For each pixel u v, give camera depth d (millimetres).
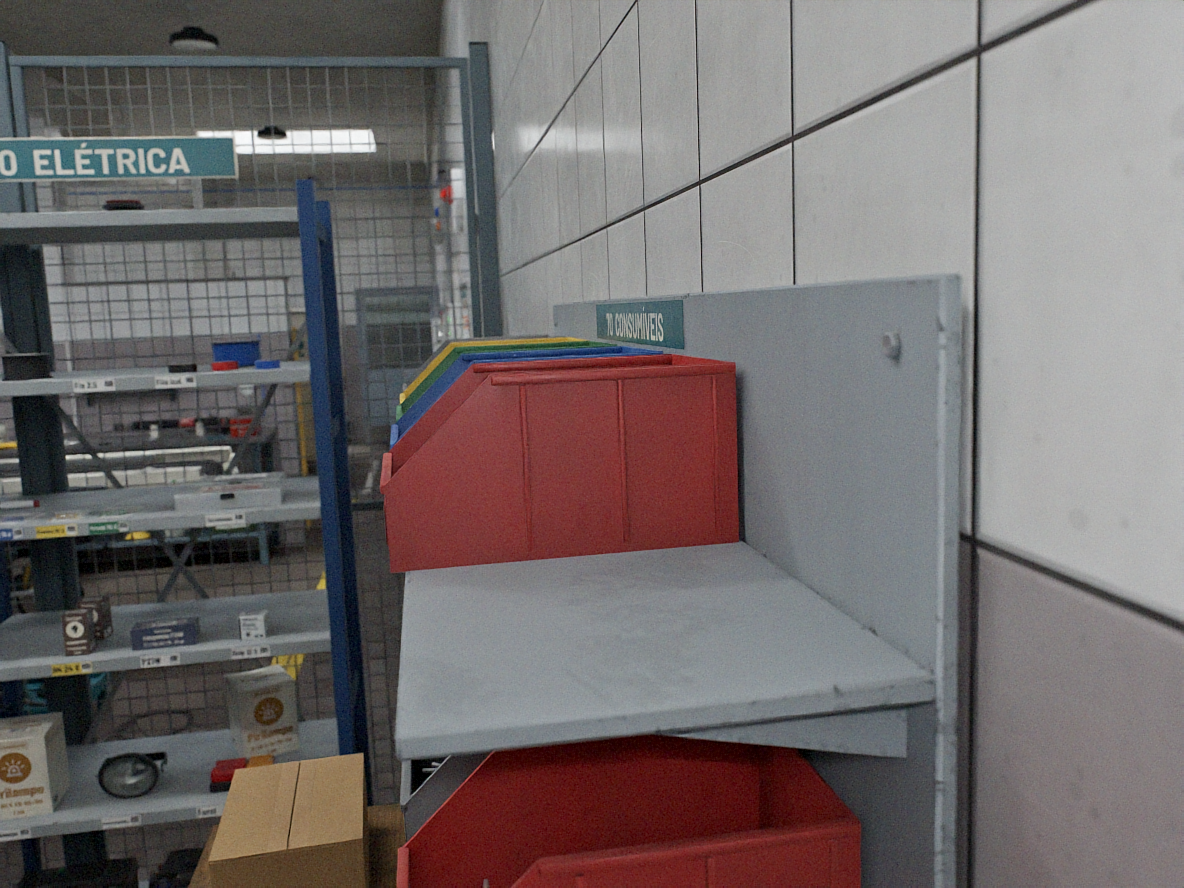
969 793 431
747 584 564
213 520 2239
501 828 612
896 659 439
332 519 2283
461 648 475
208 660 2276
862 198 499
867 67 485
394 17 5864
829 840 488
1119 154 316
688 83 796
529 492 630
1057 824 370
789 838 481
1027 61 360
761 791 633
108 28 5860
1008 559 391
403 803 657
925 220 439
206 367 2463
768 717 406
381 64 2626
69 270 7108
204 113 8344
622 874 471
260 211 2176
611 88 1098
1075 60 334
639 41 954
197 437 6749
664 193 893
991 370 395
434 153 9787
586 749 615
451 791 660
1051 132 349
